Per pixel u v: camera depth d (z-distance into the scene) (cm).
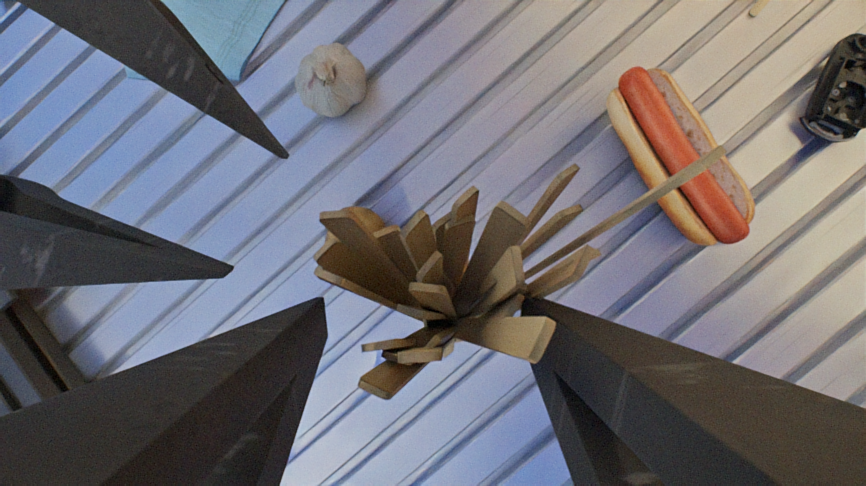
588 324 7.3
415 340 10.4
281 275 36.1
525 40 33.9
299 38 35.7
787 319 31.1
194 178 37.3
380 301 10.2
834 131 30.8
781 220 31.4
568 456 7.5
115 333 36.1
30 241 10.5
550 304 8.5
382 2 35.5
